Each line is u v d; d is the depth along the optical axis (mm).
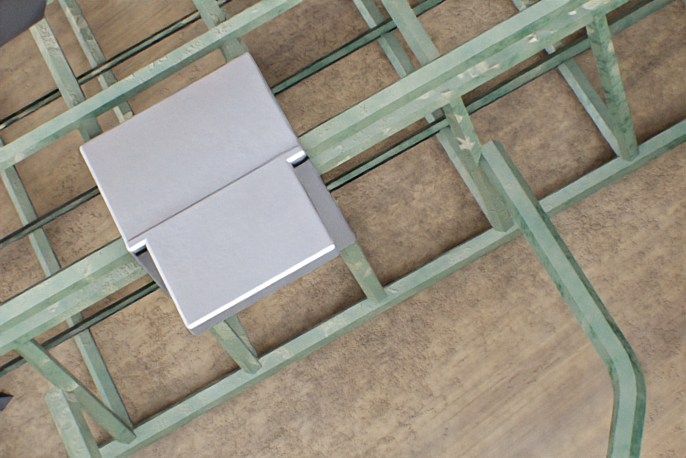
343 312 242
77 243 261
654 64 250
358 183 254
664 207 240
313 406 241
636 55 251
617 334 209
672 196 241
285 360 242
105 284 209
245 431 242
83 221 263
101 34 276
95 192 261
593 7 208
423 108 208
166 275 198
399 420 237
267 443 241
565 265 213
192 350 249
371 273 235
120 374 250
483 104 250
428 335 241
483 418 234
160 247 199
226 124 204
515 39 206
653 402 229
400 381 239
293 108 262
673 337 232
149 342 251
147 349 251
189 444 243
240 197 199
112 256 205
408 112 208
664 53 250
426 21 262
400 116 208
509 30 204
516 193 219
